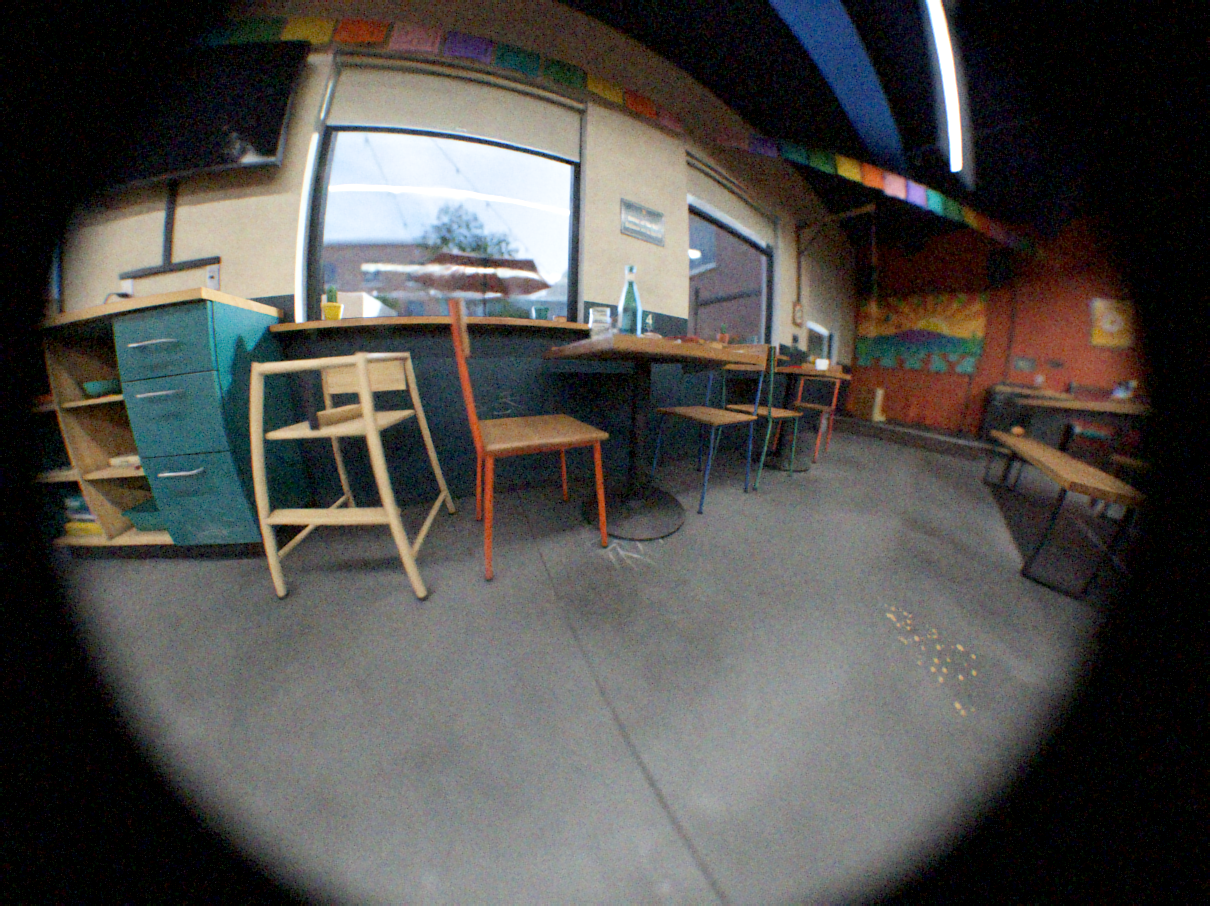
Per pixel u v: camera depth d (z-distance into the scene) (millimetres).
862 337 3287
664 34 881
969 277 1700
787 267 2075
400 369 801
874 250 2796
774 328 2211
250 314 529
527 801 213
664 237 1402
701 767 255
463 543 881
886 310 2853
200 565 424
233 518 482
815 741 247
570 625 579
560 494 1321
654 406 1639
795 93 1087
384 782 191
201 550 454
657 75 1088
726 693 381
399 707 320
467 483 1225
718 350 731
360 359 517
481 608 609
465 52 632
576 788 237
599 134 1077
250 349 546
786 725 291
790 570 712
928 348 2385
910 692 252
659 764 270
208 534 435
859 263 3073
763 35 739
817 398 2935
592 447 1500
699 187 1501
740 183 1598
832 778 180
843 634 444
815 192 2164
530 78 836
